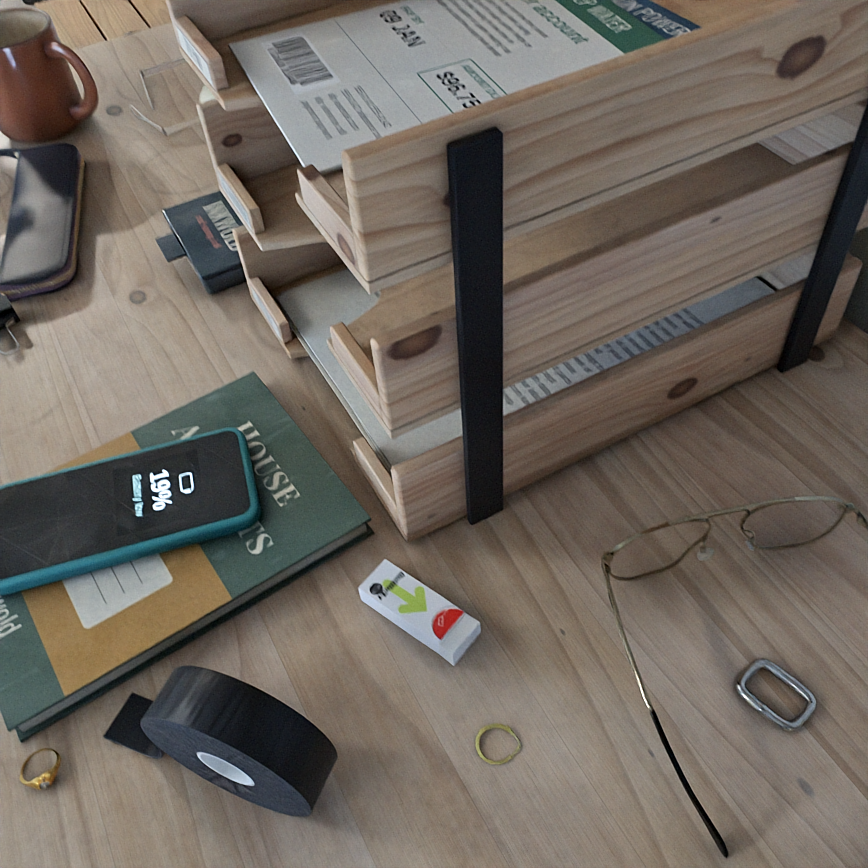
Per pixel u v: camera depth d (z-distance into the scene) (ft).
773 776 1.318
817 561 1.554
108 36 5.330
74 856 1.306
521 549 1.609
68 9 5.626
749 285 1.971
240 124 1.776
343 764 1.370
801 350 1.828
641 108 1.175
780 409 1.793
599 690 1.423
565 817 1.297
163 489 1.641
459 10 1.630
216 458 1.685
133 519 1.601
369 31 1.596
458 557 1.607
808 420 1.769
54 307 2.157
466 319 1.255
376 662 1.480
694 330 1.651
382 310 1.566
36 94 2.552
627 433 1.744
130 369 1.993
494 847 1.276
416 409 1.367
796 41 1.235
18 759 1.409
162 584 1.547
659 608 1.513
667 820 1.286
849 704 1.382
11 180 2.552
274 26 1.667
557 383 1.809
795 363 1.855
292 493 1.662
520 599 1.541
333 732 1.404
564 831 1.285
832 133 1.657
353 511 1.626
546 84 1.092
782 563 1.556
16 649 1.480
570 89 1.094
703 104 1.227
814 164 1.461
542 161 1.151
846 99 1.376
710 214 1.402
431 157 1.059
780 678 1.407
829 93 1.346
